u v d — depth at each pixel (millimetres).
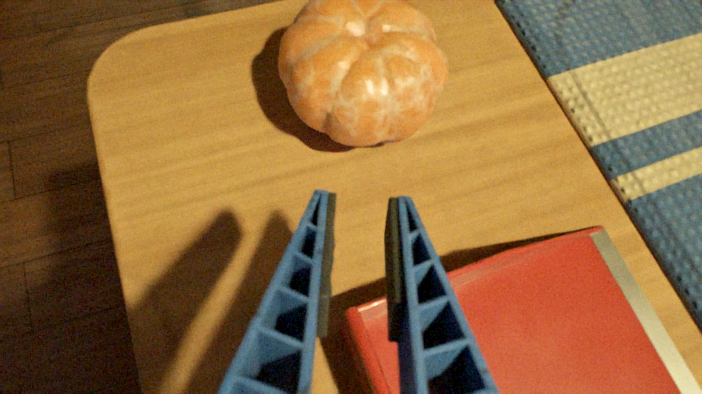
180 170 190
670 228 195
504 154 205
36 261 914
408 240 106
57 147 1005
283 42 179
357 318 148
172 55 210
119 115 197
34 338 864
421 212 192
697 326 184
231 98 204
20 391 830
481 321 176
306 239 110
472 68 221
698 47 233
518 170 203
